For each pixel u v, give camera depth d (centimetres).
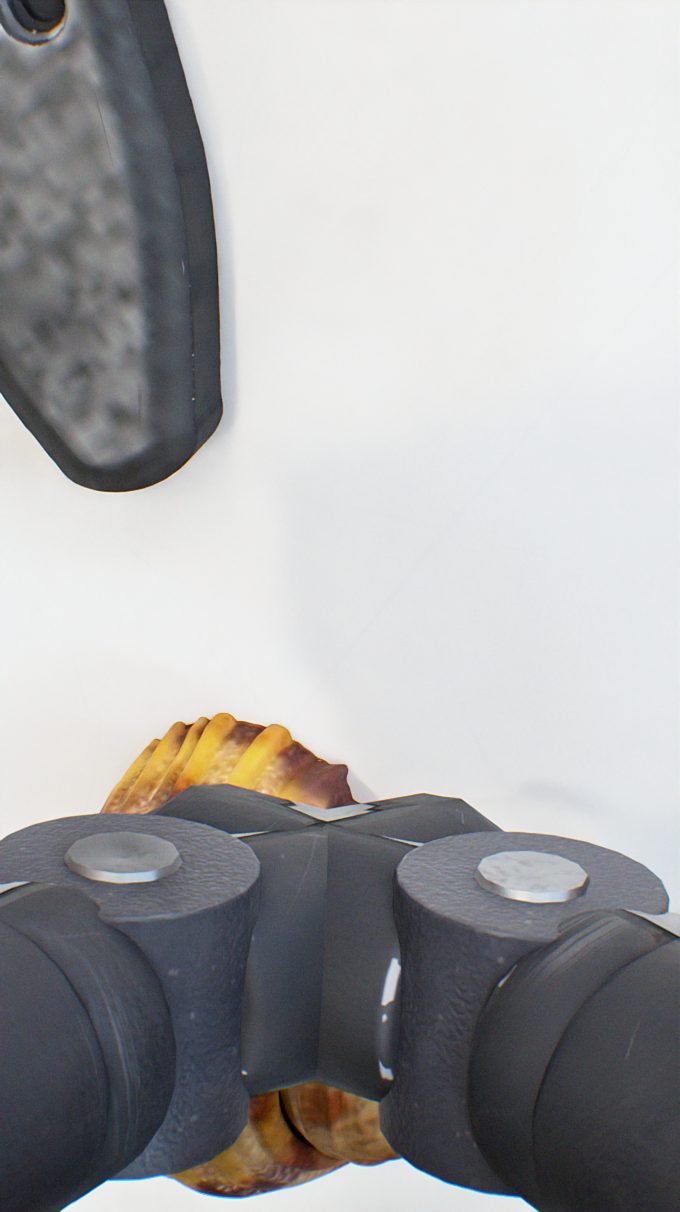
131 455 15.2
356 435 15.5
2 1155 10.3
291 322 15.3
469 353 15.0
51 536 16.6
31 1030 10.6
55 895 11.5
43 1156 10.6
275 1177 16.0
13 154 14.4
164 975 11.6
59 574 16.8
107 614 16.8
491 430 15.2
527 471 15.3
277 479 15.9
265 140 14.7
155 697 17.0
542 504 15.4
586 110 14.1
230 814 13.2
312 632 16.4
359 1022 12.2
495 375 15.0
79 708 17.3
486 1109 11.4
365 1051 12.2
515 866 12.4
